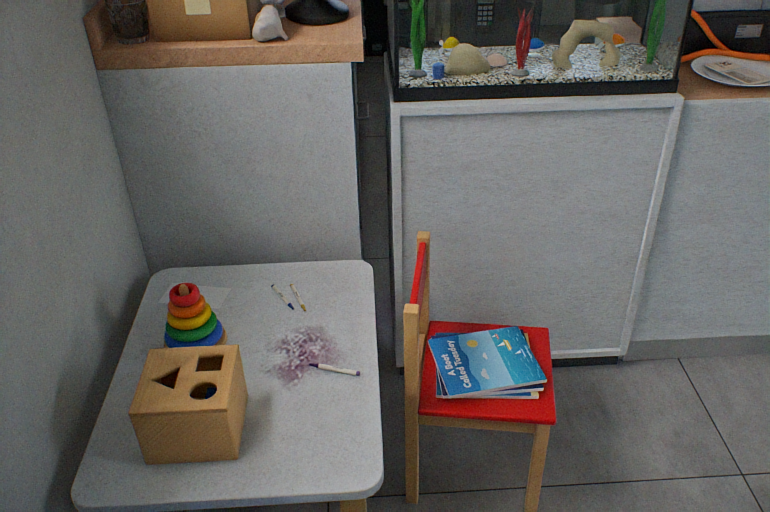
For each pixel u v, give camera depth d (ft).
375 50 13.106
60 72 3.914
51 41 3.817
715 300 5.999
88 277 4.175
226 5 4.366
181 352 3.727
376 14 13.181
